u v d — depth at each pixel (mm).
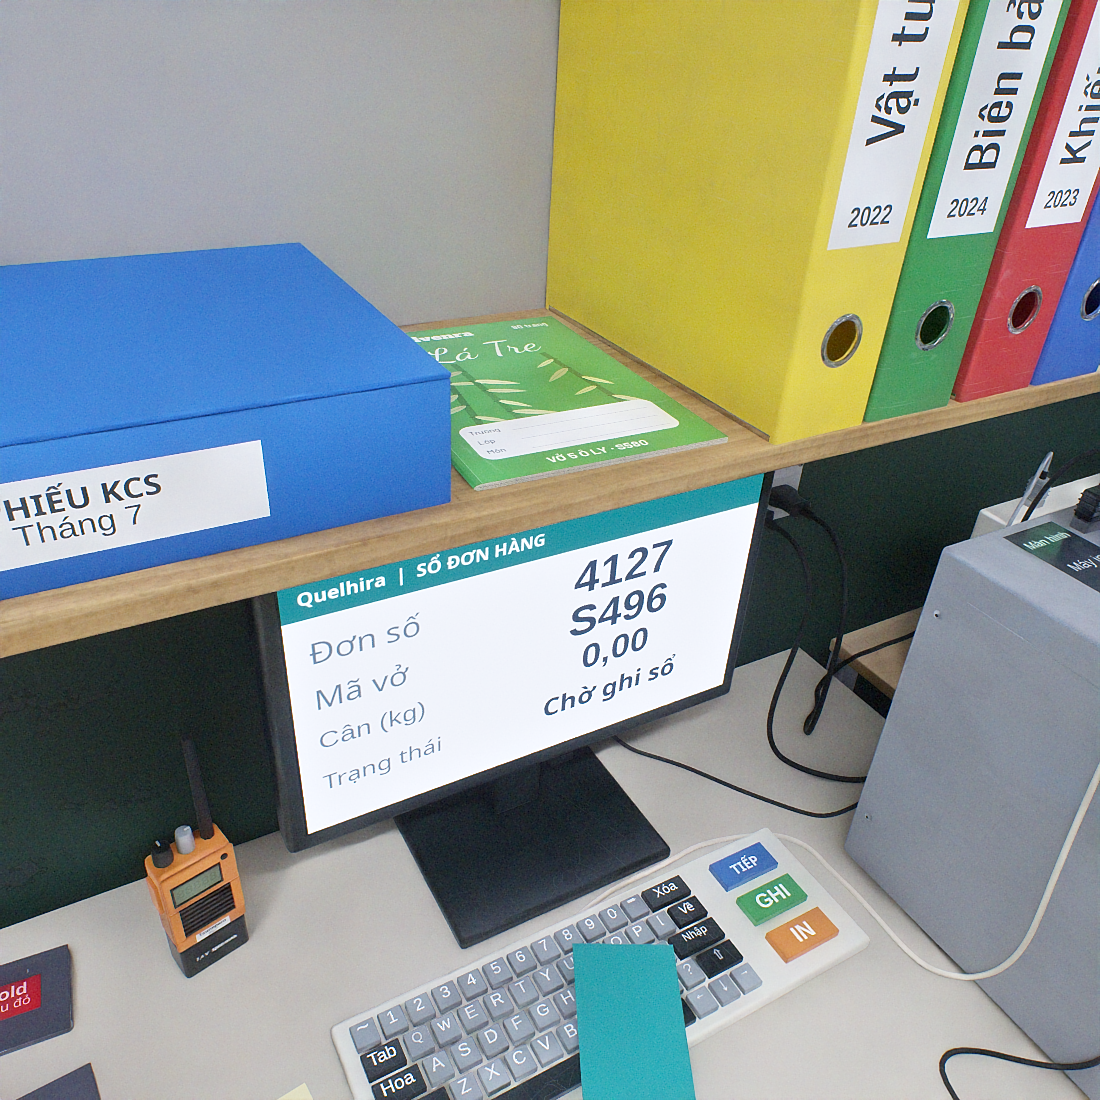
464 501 493
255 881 835
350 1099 681
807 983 779
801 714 1063
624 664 823
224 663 798
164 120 576
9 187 554
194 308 510
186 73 569
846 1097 701
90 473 390
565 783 936
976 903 754
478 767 795
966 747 727
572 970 755
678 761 990
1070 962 686
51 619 396
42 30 525
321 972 764
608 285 687
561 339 701
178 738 813
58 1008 712
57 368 430
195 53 567
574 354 676
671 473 537
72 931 784
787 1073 714
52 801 782
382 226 676
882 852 840
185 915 715
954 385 646
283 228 643
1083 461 1362
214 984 751
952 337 605
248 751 859
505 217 720
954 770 743
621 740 983
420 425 458
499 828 883
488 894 820
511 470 517
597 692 824
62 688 734
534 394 609
